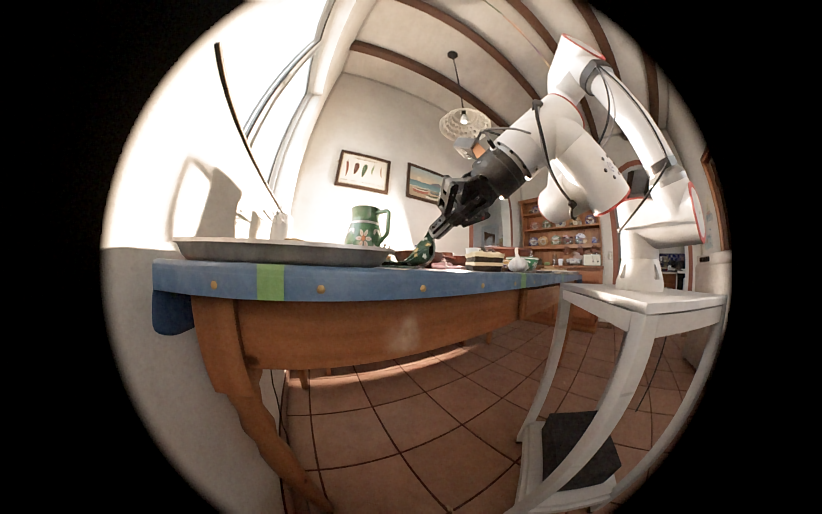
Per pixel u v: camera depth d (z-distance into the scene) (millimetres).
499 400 780
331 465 328
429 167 1728
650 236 140
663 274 1196
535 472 196
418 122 1645
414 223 1645
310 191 1151
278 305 160
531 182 2626
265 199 510
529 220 2718
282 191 813
